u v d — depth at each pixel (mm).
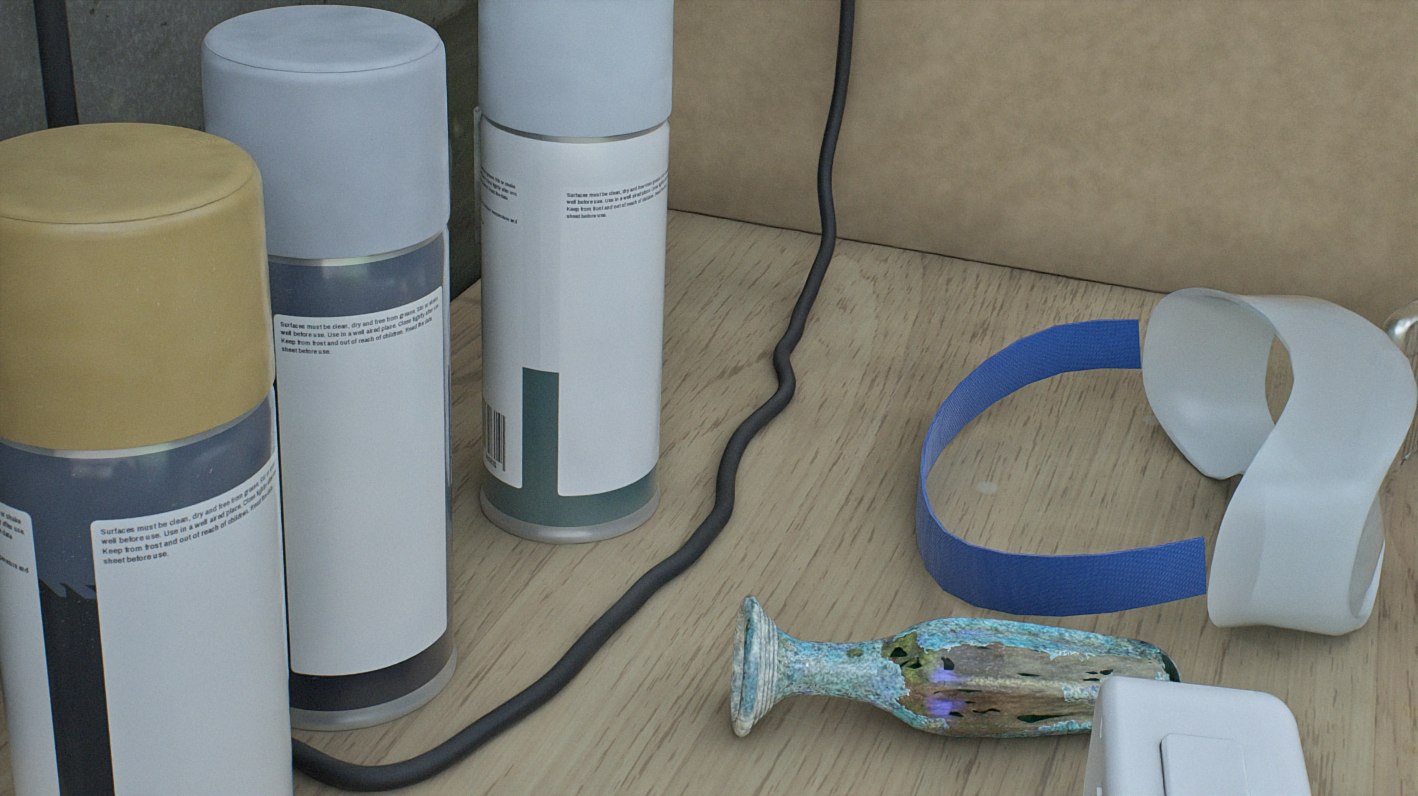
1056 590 568
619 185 574
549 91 556
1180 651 588
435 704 535
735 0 844
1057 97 823
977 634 533
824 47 842
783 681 522
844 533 636
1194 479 690
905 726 542
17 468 378
